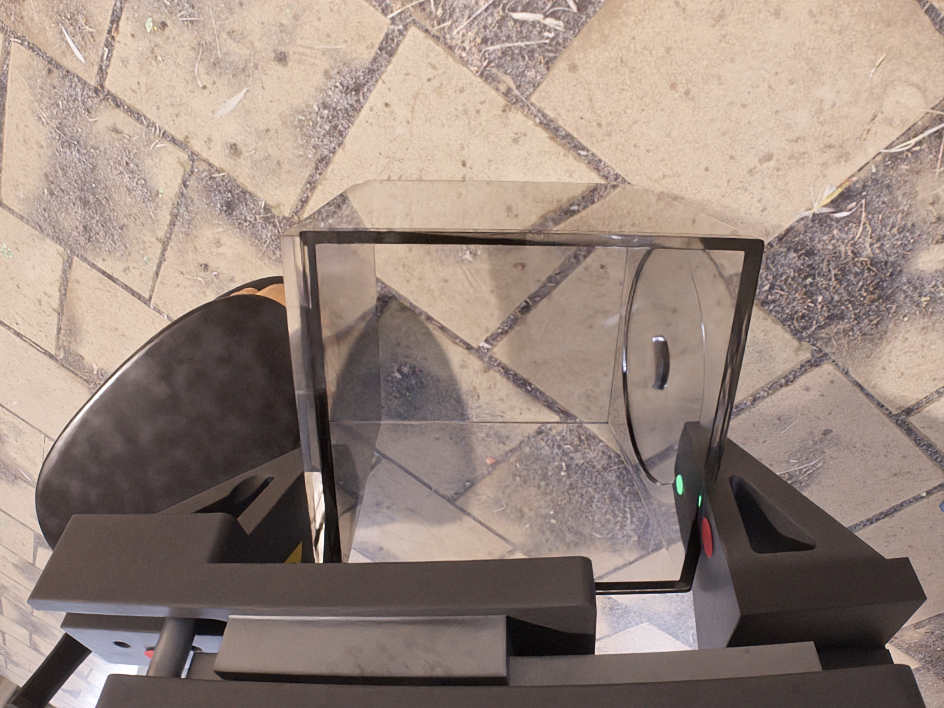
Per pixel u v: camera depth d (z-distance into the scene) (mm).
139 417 191
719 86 157
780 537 111
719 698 64
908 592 92
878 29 138
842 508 237
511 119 177
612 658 77
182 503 113
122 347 290
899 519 233
